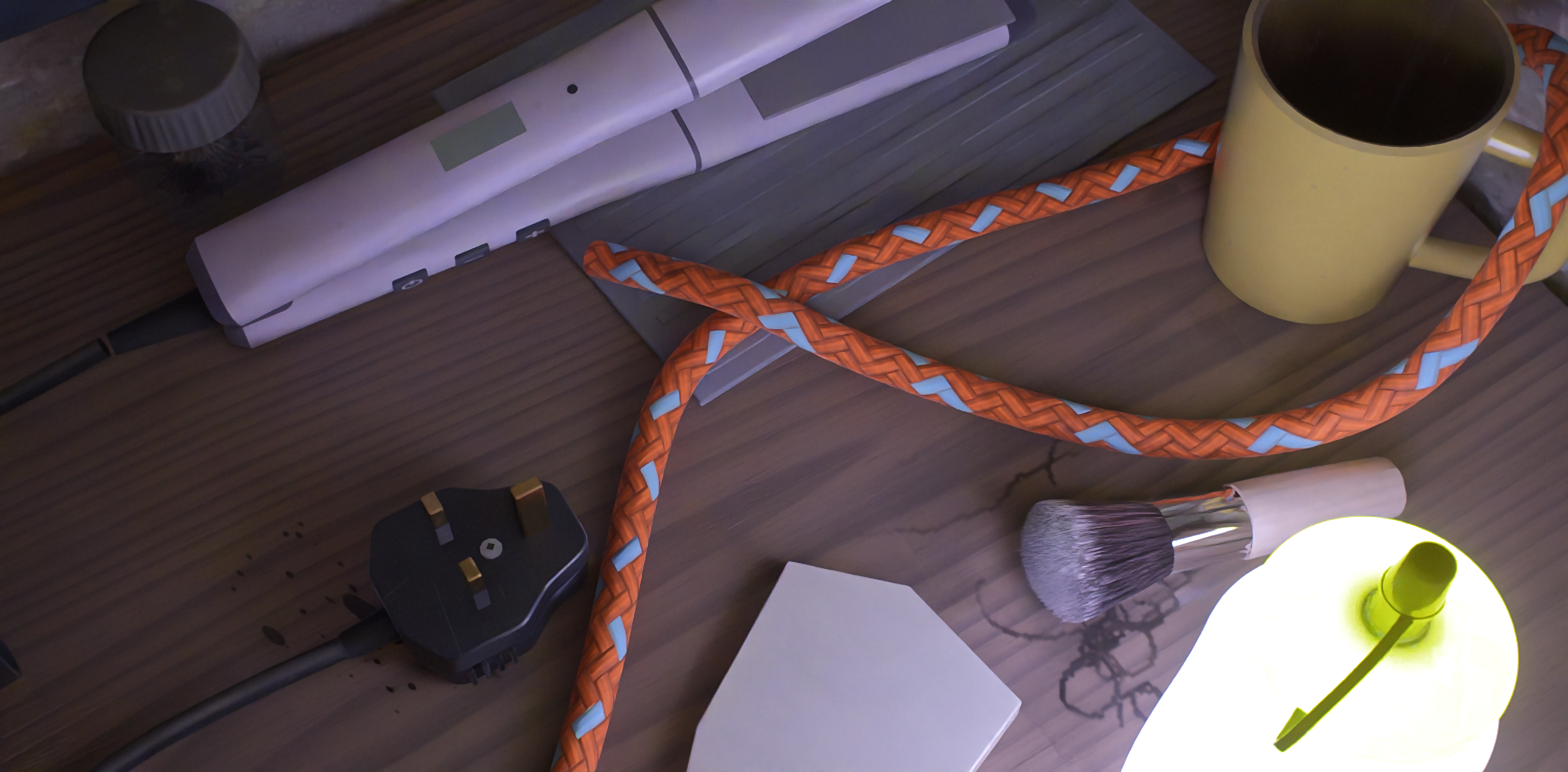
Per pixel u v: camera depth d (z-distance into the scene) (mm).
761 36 529
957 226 557
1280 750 313
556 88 528
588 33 610
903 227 554
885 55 589
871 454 530
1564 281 576
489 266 564
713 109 576
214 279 518
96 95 526
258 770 477
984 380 530
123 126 528
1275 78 543
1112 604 488
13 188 577
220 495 520
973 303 558
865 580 498
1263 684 325
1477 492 525
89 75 529
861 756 472
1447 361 488
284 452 528
